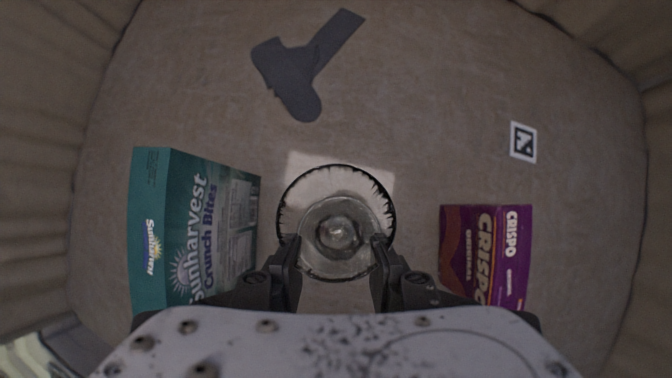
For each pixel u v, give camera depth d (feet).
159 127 1.737
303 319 0.180
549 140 1.628
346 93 1.701
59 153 1.510
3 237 0.954
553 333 1.495
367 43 1.727
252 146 1.695
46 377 2.145
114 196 1.713
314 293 1.611
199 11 1.814
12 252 1.039
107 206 1.709
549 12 1.653
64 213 1.669
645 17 0.959
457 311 0.179
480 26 1.718
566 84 1.657
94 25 1.471
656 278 1.182
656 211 1.384
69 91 1.468
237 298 0.238
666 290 1.031
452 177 1.637
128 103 1.771
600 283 1.500
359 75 1.709
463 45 1.707
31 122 1.129
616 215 1.542
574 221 1.568
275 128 1.699
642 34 1.120
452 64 1.696
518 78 1.674
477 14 1.728
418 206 1.631
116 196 1.712
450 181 1.636
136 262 0.676
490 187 1.622
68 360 2.433
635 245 1.498
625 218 1.532
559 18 1.638
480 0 1.740
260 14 1.780
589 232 1.551
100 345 3.326
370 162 1.662
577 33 1.599
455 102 1.674
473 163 1.639
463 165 1.640
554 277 1.542
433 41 1.715
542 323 1.513
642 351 1.059
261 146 1.693
